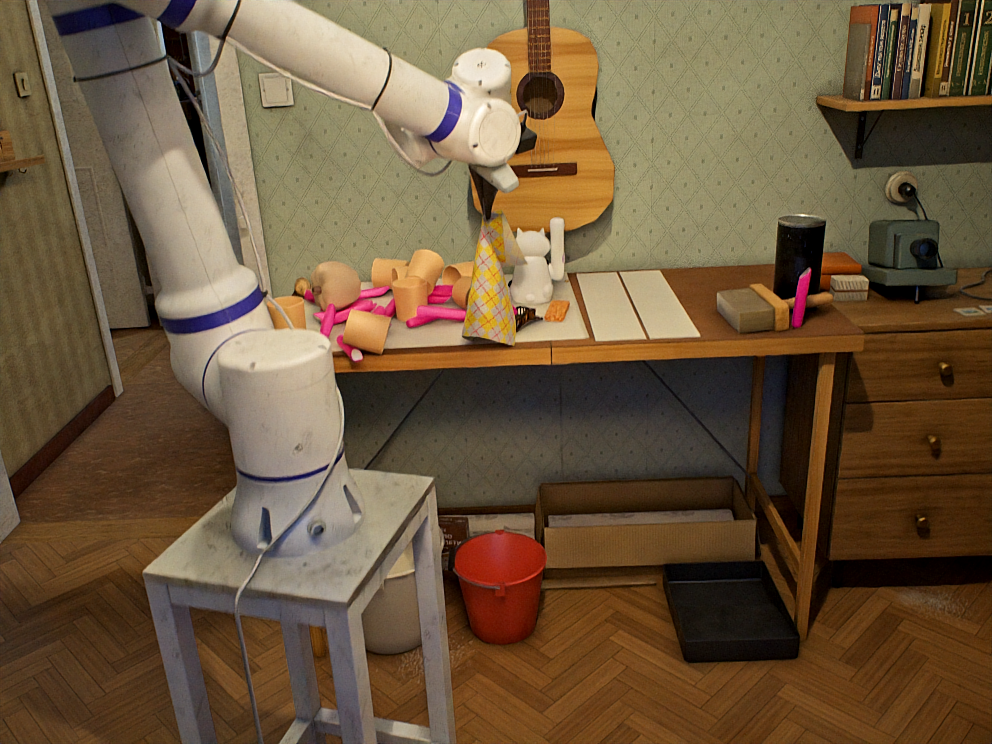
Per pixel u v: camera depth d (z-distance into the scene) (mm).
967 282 2253
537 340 1887
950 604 2257
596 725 1932
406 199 2339
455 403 2558
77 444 3396
